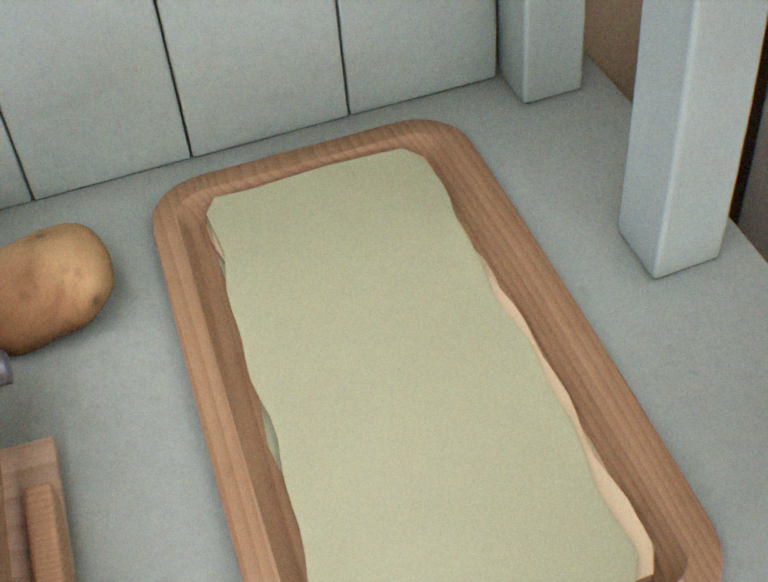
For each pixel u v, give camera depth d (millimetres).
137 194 569
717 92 398
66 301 465
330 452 408
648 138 436
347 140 562
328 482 397
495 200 509
